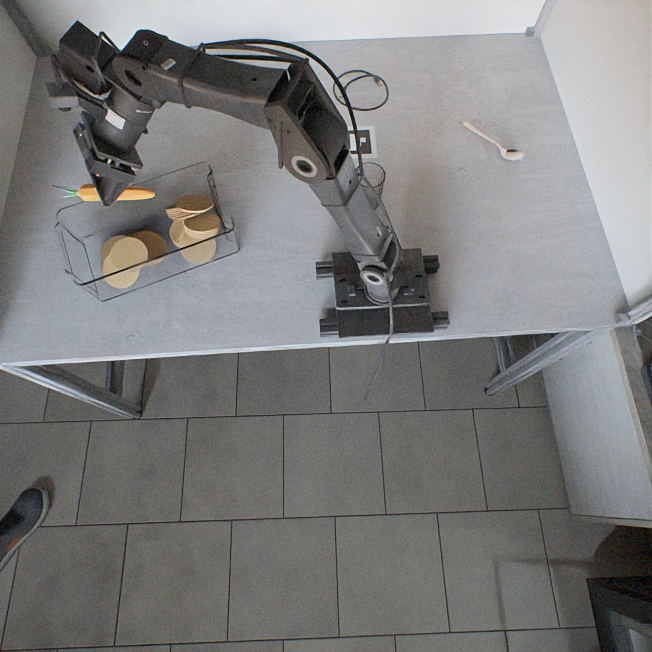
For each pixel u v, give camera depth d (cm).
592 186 104.3
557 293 95.7
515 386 166.7
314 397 164.5
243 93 54.1
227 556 146.0
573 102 109.6
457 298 95.1
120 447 157.7
